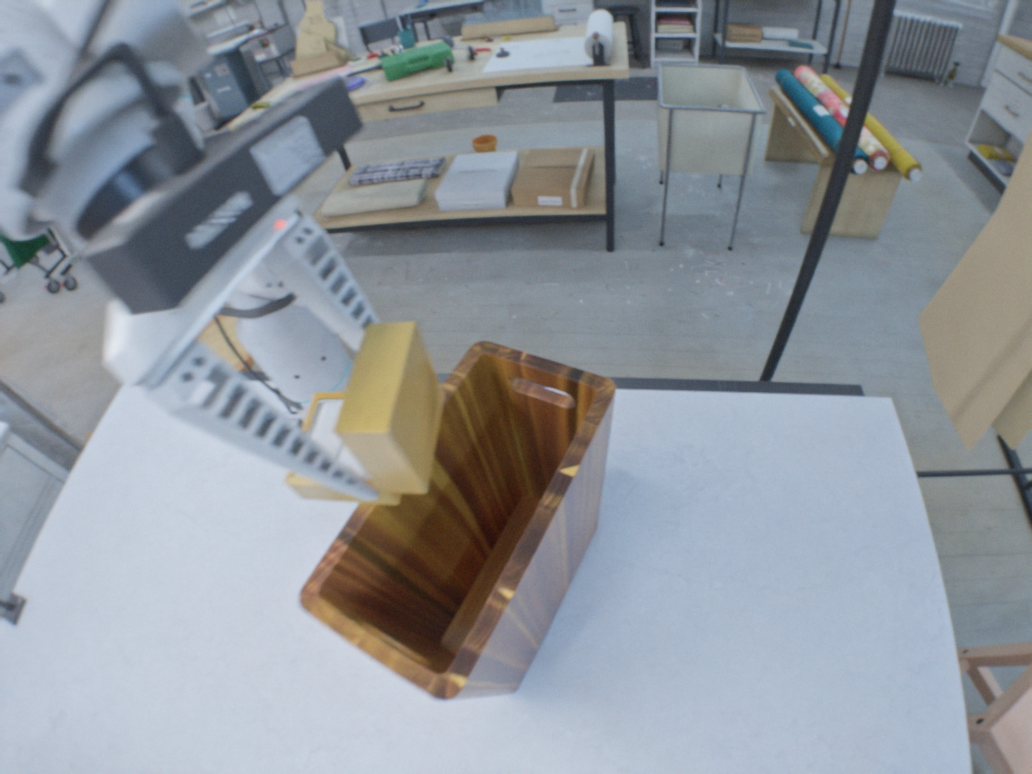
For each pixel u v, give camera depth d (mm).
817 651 542
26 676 611
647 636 593
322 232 239
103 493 845
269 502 788
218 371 188
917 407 1577
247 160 135
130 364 152
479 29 2019
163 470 861
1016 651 685
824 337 1834
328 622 345
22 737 541
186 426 923
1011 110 2045
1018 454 1383
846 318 1879
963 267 835
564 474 398
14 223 123
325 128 167
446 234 2582
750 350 1844
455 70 1759
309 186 3265
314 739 553
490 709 562
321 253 248
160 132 114
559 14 3596
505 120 3461
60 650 642
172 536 767
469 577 631
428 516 490
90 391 2286
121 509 815
